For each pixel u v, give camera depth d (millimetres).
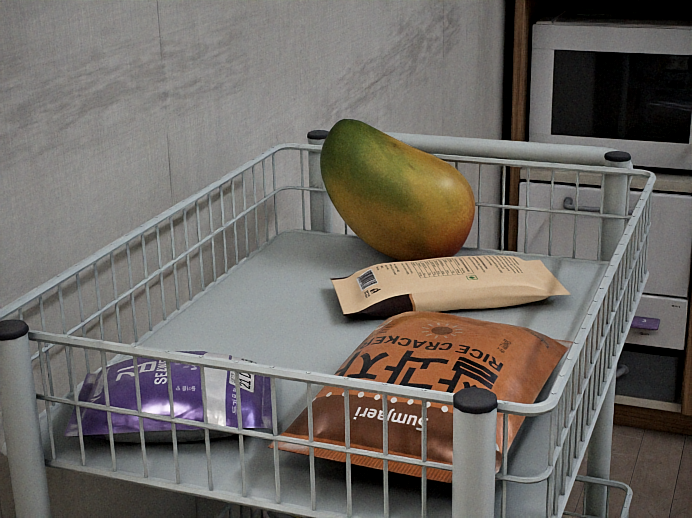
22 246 764
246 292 928
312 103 1212
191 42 952
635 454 2080
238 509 1141
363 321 867
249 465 671
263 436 616
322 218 1061
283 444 646
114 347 632
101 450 692
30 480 663
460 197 937
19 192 755
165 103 922
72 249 820
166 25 911
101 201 849
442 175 936
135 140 885
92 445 698
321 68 1225
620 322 808
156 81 905
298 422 652
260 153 1102
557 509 611
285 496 639
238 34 1032
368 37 1353
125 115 868
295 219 1201
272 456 680
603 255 975
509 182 2163
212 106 999
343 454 634
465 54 1770
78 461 680
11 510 783
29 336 651
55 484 831
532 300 879
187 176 970
